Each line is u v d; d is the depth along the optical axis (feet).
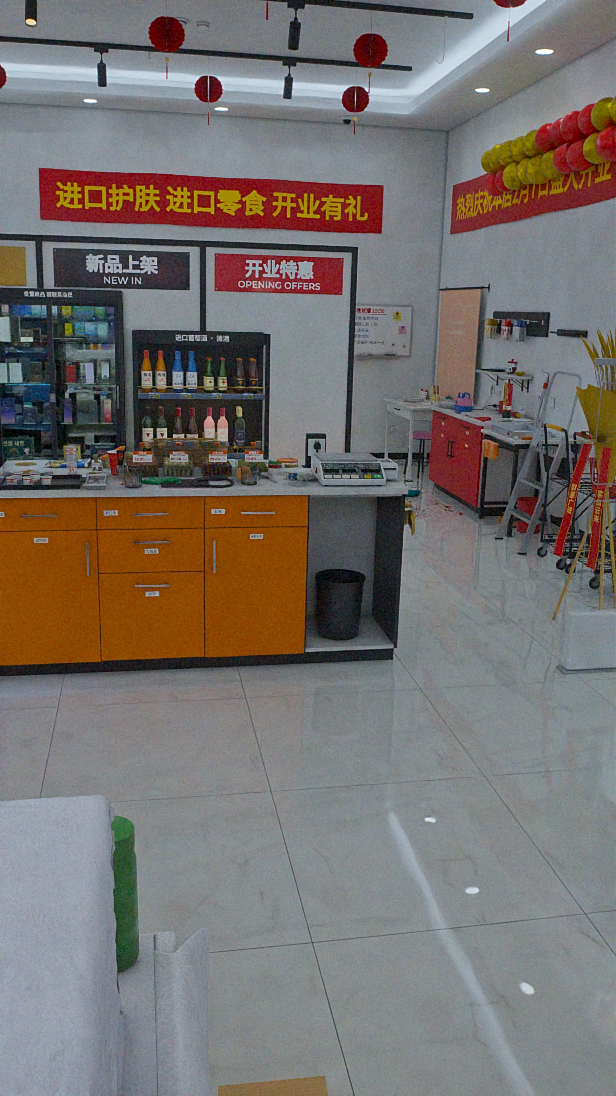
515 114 25.911
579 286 22.383
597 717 12.580
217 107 28.909
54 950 2.618
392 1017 7.087
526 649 15.093
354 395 33.352
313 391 21.177
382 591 14.866
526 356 25.587
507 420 24.466
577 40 20.736
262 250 20.164
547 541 20.881
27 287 19.471
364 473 13.539
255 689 13.214
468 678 13.825
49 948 2.625
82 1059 2.253
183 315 20.212
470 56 24.670
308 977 7.499
